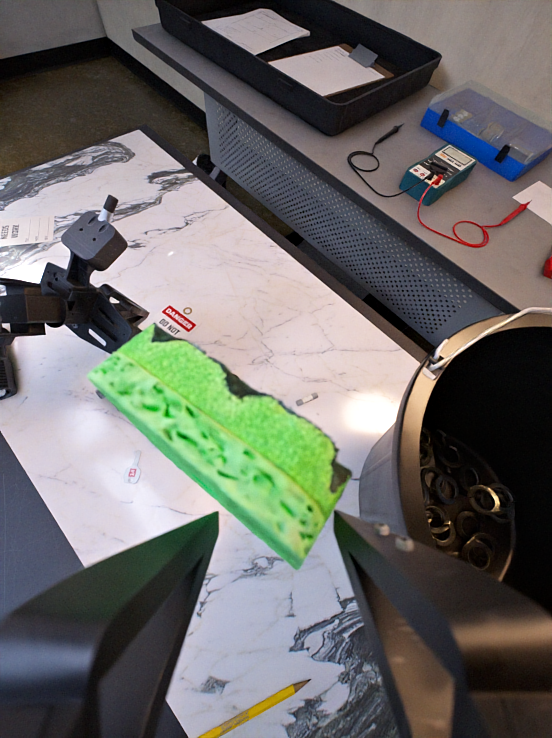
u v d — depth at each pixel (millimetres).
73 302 343
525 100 886
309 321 589
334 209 962
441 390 380
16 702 51
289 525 81
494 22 844
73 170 718
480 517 427
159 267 615
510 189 768
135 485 438
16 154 1767
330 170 738
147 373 104
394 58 980
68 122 1943
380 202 701
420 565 77
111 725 70
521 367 344
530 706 50
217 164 1285
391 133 818
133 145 779
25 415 467
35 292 325
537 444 407
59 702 51
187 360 106
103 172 724
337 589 405
